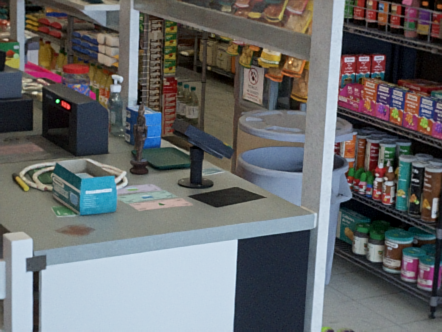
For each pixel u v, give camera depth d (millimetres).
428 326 4799
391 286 5244
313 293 3042
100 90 7843
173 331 2843
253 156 5270
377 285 5248
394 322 4825
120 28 3934
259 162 5305
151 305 2792
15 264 2581
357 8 5164
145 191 3105
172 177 3259
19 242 2573
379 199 5146
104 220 2842
